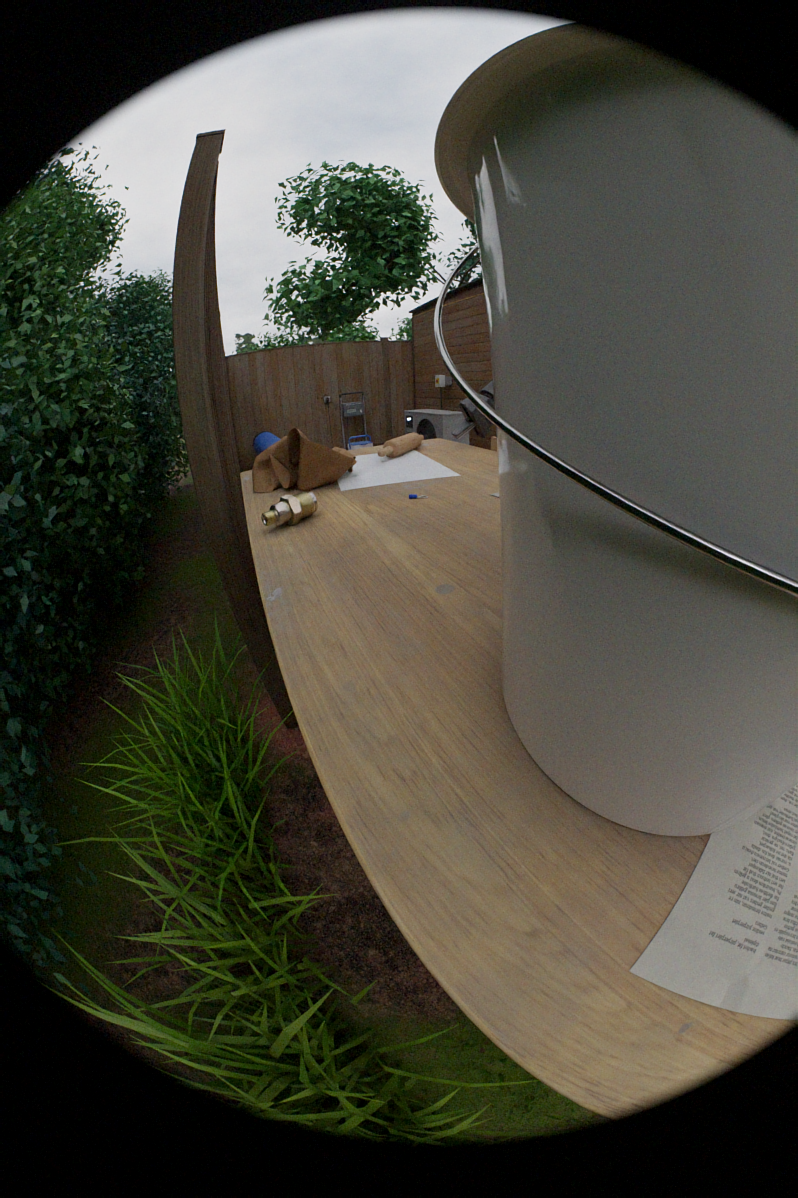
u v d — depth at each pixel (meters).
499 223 0.064
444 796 0.141
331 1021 0.291
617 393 0.060
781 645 0.051
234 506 1.080
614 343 0.054
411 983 0.420
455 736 0.171
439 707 0.188
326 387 4.407
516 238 0.061
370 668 0.214
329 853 0.733
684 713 0.075
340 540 0.381
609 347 0.056
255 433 4.174
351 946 0.501
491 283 0.086
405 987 0.409
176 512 3.384
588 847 0.112
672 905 0.078
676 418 0.052
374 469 0.670
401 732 0.173
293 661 0.218
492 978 0.066
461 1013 0.341
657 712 0.082
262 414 4.110
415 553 0.349
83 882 0.368
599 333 0.056
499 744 0.165
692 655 0.068
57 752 0.748
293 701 0.189
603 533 0.078
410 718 0.181
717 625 0.061
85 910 0.282
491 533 0.389
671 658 0.073
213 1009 0.215
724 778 0.075
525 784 0.144
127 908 0.383
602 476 0.072
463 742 0.167
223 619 1.647
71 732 0.863
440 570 0.319
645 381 0.053
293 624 0.252
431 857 0.115
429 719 0.180
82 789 0.668
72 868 0.384
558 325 0.065
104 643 1.398
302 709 0.184
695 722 0.073
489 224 0.070
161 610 1.700
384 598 0.282
